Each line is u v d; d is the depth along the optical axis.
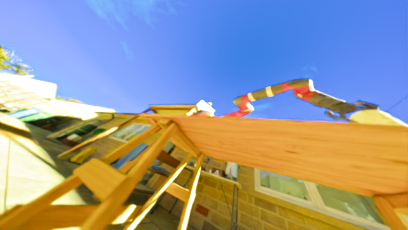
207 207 1.482
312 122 0.259
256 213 1.326
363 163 0.292
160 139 0.384
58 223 0.292
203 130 0.468
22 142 1.870
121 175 0.255
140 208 0.510
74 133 4.419
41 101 6.807
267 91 0.585
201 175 1.930
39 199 0.251
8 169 0.911
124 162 2.531
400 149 0.221
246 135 0.380
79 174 0.283
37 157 1.462
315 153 0.328
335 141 0.263
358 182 0.379
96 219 0.193
